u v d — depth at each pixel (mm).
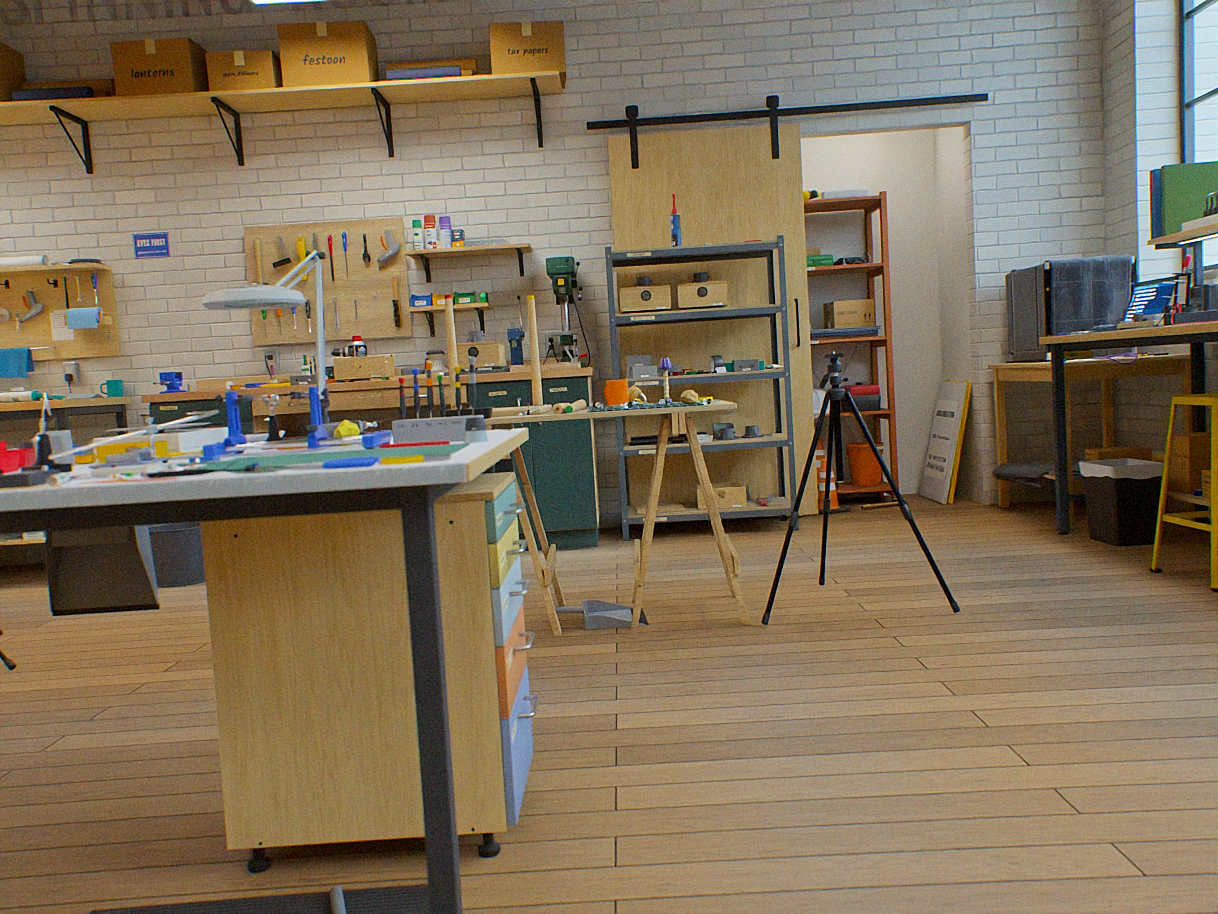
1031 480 5258
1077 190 5661
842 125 5649
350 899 1750
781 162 5596
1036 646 2986
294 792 1848
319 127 5677
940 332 6360
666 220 5622
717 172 5602
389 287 5698
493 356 5072
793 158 5594
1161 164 5305
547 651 3251
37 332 5749
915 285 6347
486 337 5746
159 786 2336
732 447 5266
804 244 5624
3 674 3433
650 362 5436
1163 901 1606
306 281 5700
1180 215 4516
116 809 2223
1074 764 2136
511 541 2035
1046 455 5760
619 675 2943
